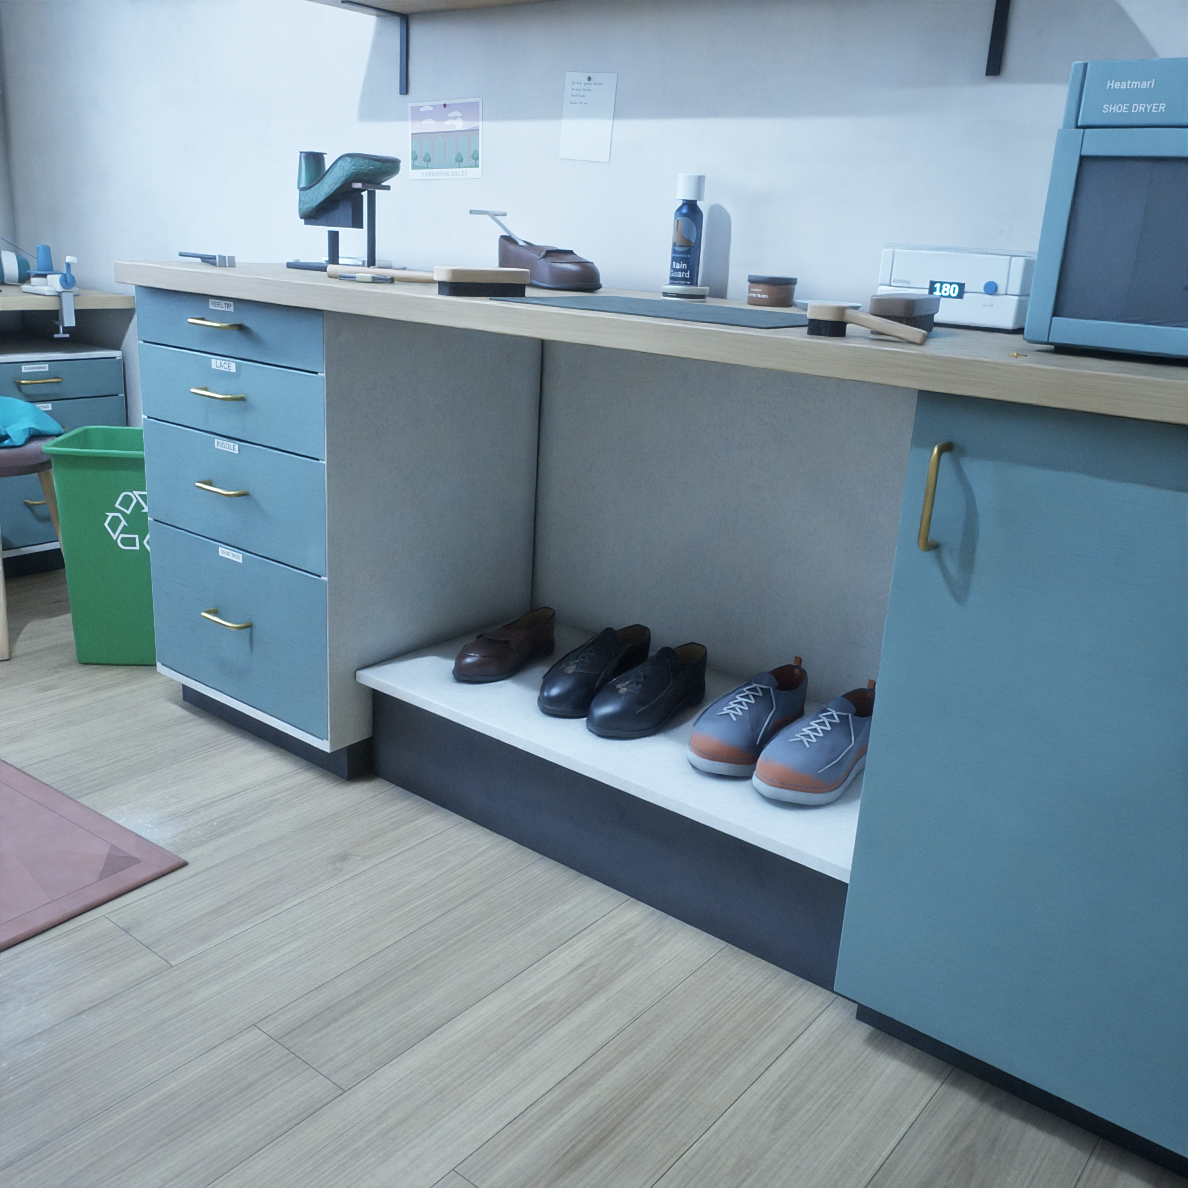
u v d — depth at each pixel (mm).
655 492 2185
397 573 2113
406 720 2084
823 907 1602
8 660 2613
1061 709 1239
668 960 1673
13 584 3125
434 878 1846
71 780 2090
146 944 1640
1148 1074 1260
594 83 2105
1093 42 1590
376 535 2050
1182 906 1201
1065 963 1293
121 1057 1421
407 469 2073
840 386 1908
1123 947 1249
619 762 1781
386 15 2372
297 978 1586
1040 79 1641
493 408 2214
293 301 1831
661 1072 1449
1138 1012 1253
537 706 1971
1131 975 1249
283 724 2154
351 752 2140
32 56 3244
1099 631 1198
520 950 1676
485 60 2251
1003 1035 1359
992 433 1226
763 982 1636
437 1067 1435
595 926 1744
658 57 2014
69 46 3121
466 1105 1376
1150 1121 1269
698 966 1663
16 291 3074
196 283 1981
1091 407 1121
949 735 1325
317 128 2583
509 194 2281
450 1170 1280
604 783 1812
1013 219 1701
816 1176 1301
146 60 2922
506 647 2082
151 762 2175
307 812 2027
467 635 2290
